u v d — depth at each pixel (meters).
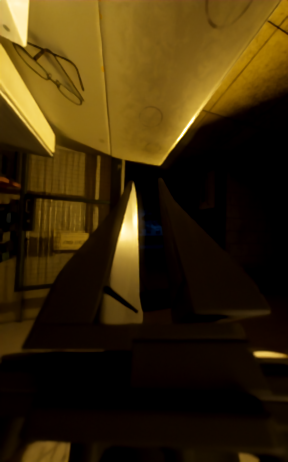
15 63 0.262
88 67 0.265
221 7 0.187
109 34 0.218
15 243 1.416
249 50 0.871
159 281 2.566
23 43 0.175
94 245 0.051
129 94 0.317
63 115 0.386
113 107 0.354
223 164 2.054
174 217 0.057
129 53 0.241
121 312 0.056
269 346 1.225
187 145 1.917
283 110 1.302
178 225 0.053
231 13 0.192
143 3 0.186
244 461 0.617
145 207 8.908
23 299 1.434
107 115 0.384
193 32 0.213
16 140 0.368
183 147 1.969
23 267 1.435
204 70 0.264
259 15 0.193
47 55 0.248
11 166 1.388
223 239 2.027
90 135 0.471
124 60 0.252
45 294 1.505
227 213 2.070
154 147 0.531
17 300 1.432
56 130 0.450
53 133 0.447
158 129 0.430
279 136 1.671
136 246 0.088
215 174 2.145
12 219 1.433
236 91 1.136
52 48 0.238
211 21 0.201
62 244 1.387
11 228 1.362
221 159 2.045
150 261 3.952
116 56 0.246
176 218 0.056
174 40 0.222
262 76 1.017
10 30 0.163
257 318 1.601
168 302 1.743
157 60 0.250
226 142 1.821
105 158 1.716
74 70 0.271
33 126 0.334
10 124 0.307
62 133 0.465
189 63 0.253
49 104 0.351
